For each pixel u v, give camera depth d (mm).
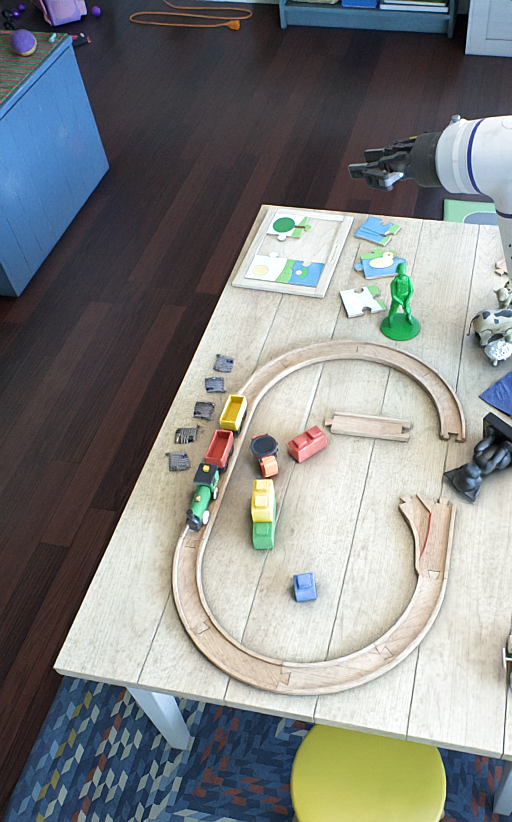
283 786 1488
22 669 1658
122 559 1193
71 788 1497
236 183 2827
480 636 1096
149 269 2520
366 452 1314
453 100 3172
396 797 1189
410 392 1399
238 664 1073
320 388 1412
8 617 1737
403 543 1197
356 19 3600
